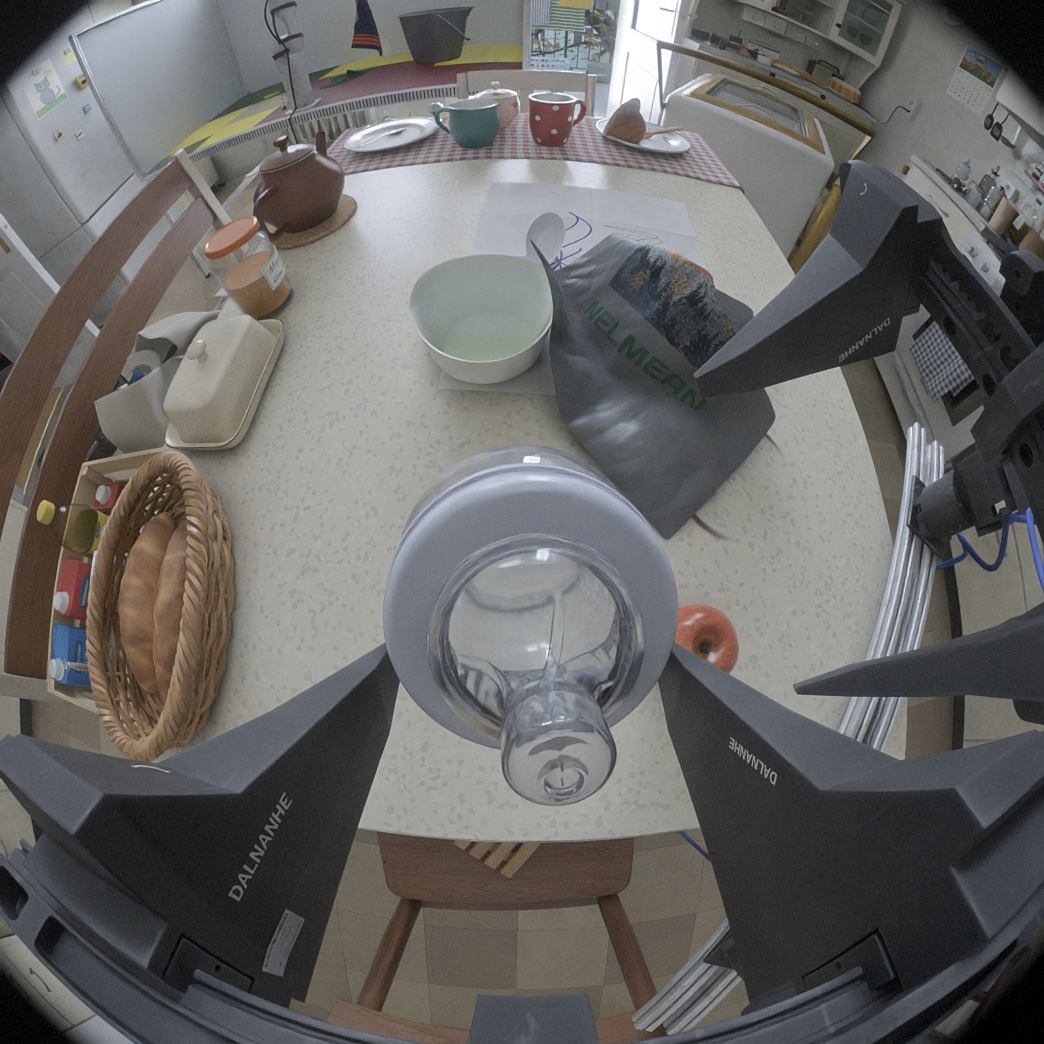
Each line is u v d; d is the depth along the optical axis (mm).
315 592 323
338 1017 207
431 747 287
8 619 354
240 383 355
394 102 898
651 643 80
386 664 88
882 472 1201
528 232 417
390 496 348
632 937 369
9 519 862
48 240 815
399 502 346
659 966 730
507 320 401
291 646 309
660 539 336
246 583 324
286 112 894
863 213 61
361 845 871
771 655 304
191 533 272
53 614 403
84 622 474
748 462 358
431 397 378
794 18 737
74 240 910
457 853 502
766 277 448
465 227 466
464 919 806
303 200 409
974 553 264
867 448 367
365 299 424
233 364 341
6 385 331
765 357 92
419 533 76
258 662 304
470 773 281
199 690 263
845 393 389
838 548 332
